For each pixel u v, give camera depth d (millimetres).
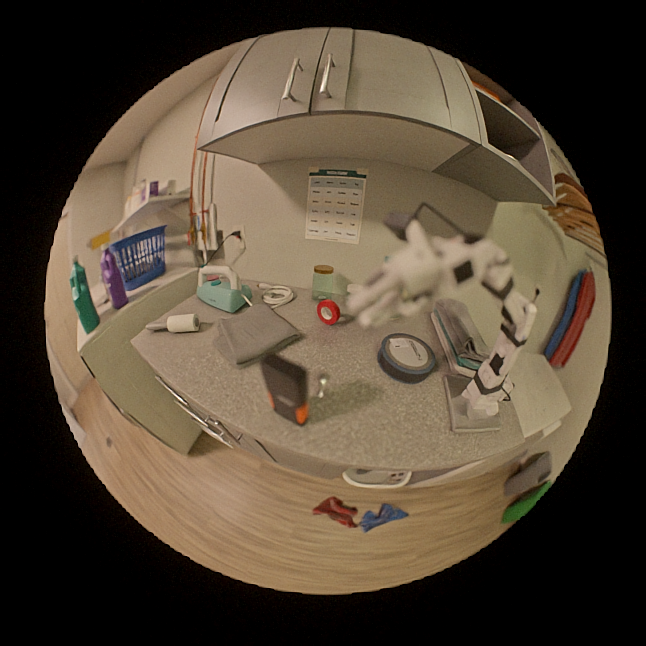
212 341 403
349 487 655
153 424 420
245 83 118
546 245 308
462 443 199
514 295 125
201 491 429
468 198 408
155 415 449
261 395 296
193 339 395
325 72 91
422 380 346
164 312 553
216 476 568
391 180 468
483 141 119
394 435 241
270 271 754
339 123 226
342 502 564
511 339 169
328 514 471
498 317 576
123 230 909
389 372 360
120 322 321
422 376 334
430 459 189
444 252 143
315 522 437
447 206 454
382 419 271
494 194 314
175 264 892
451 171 328
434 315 594
